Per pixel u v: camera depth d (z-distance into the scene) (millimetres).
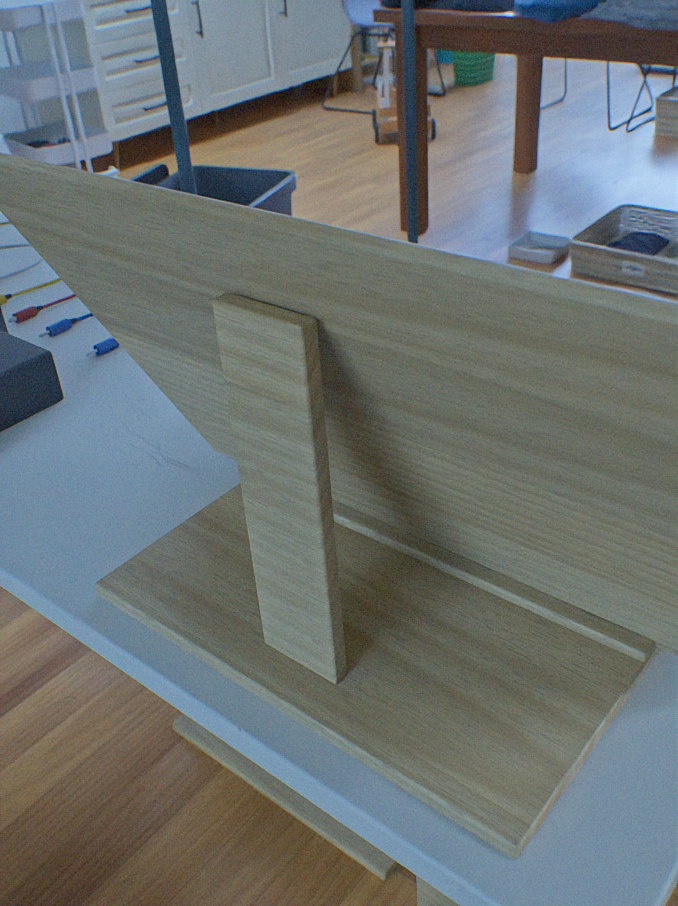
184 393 662
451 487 512
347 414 506
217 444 739
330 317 410
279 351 426
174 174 2909
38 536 702
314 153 4320
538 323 318
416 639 568
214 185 2982
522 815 461
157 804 1372
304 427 442
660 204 3429
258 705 547
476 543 575
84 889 1265
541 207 3485
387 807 484
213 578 629
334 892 1238
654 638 537
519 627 571
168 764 1432
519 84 3666
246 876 1266
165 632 594
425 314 358
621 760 499
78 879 1278
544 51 2721
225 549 655
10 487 761
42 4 3483
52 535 702
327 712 525
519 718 512
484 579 599
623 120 4463
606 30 2500
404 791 491
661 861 448
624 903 432
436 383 407
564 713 513
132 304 554
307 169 4106
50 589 649
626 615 531
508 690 530
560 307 302
